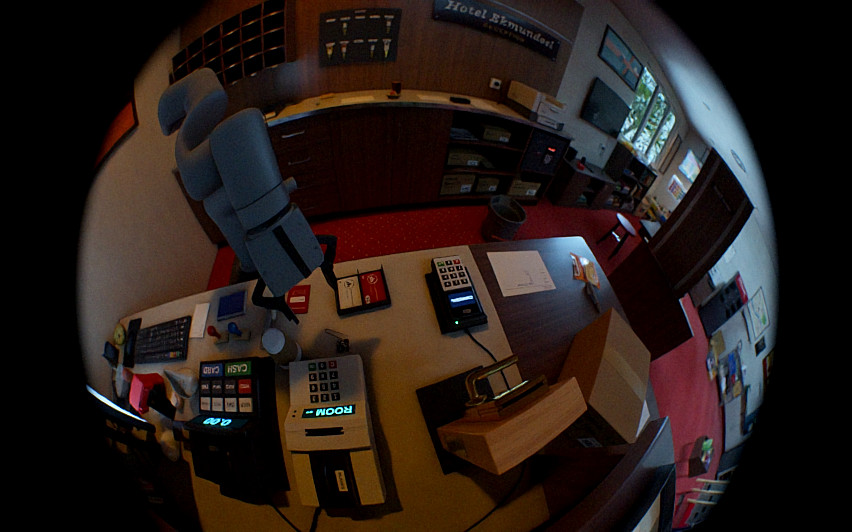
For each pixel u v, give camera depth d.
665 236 0.829
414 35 0.915
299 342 0.440
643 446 0.123
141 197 0.361
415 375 0.446
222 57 0.382
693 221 0.574
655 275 0.973
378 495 0.250
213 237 1.244
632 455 0.126
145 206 0.418
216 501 0.173
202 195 0.166
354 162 1.309
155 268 0.578
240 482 0.193
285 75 0.867
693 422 0.918
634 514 0.065
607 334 0.370
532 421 0.174
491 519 0.291
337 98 1.060
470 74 1.250
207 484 0.188
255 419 0.292
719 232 0.369
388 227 1.710
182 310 0.392
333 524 0.250
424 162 1.466
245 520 0.182
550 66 1.156
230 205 0.413
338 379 0.358
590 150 2.064
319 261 0.309
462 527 0.280
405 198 1.696
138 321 0.290
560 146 1.546
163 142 0.424
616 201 2.667
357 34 0.806
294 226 0.251
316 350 0.439
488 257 0.643
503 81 1.317
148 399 0.162
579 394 0.190
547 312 0.572
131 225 0.312
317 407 0.320
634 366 0.334
